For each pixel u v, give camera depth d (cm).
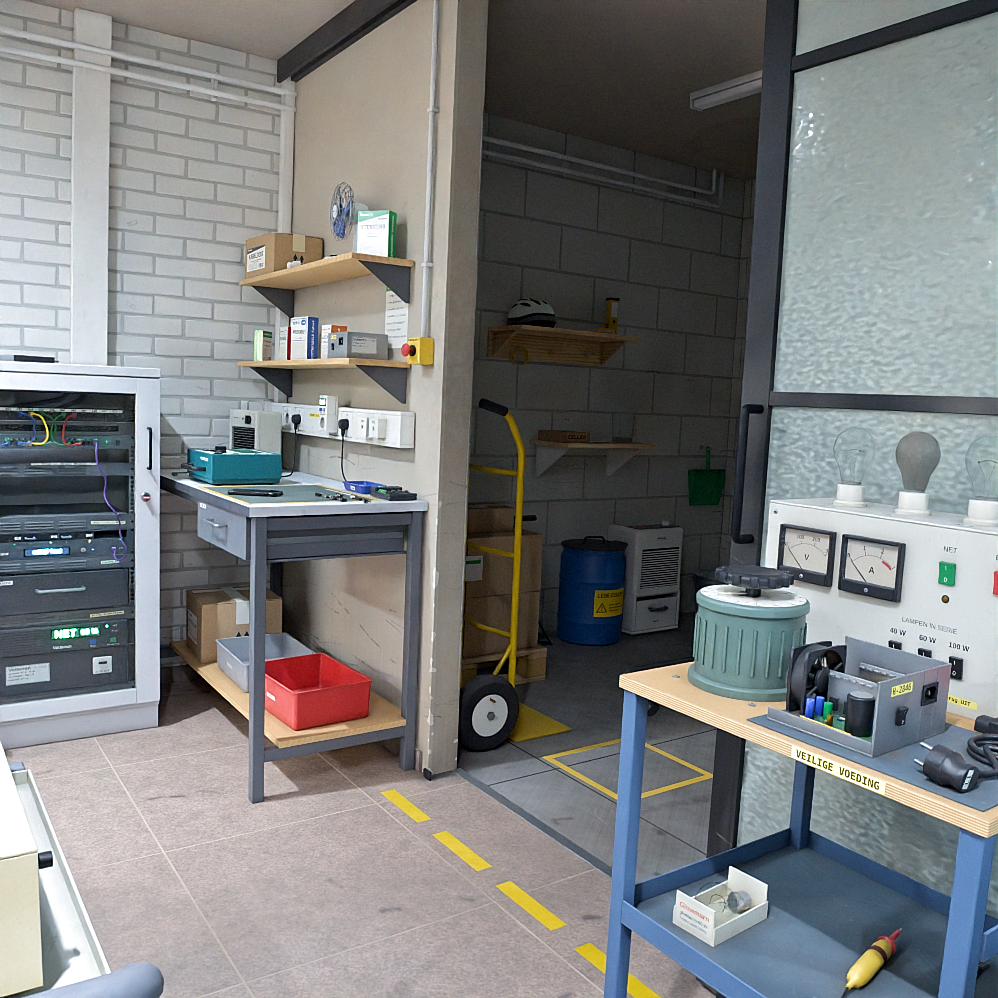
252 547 248.8
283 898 208.0
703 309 501.1
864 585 121.4
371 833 241.7
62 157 314.6
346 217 295.0
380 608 304.2
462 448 274.3
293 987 176.3
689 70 345.1
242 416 344.8
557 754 302.5
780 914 128.3
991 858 84.6
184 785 265.1
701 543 521.7
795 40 158.1
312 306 344.7
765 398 165.0
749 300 167.4
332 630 336.8
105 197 319.4
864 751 97.1
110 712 300.3
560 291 444.1
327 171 330.9
